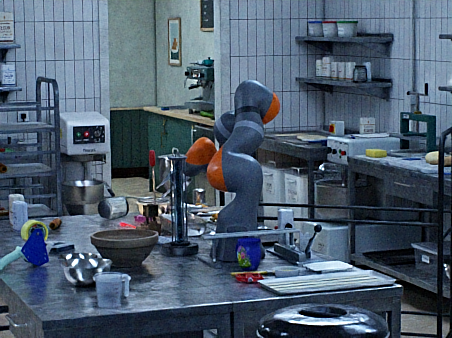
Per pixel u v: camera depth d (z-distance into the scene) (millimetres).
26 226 5237
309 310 3387
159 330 4490
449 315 7031
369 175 8980
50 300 4629
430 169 7744
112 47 14928
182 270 5146
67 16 9879
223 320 4571
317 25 10307
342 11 10311
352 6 10136
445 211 6972
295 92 10626
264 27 10466
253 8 10415
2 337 7491
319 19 10633
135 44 15022
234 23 10370
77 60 9944
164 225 6112
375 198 9178
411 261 8418
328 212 9001
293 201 9785
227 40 10352
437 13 8890
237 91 5584
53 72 9887
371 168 8433
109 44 14911
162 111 12919
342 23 9813
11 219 6219
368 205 9038
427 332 7489
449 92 8791
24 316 4654
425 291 8593
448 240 8906
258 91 5574
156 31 15054
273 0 10470
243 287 4811
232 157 5349
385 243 9048
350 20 10182
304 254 5239
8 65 9551
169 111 12792
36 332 4466
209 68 11946
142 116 15133
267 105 5594
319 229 5180
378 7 9718
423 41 9095
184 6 14042
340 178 9733
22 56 9789
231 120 5662
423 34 9090
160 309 4477
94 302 4588
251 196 5334
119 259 5187
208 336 6646
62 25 9873
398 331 4831
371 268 9390
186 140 12372
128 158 15127
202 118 11876
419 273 8113
